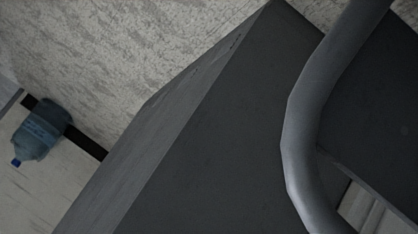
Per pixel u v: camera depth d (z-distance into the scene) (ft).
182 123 4.316
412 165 1.184
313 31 4.800
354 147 1.133
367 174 1.134
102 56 8.160
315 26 4.818
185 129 4.180
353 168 1.123
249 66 4.489
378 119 1.170
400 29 1.241
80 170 12.665
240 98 4.404
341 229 1.084
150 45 6.956
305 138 1.060
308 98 1.052
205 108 4.274
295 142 1.062
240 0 5.108
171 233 3.989
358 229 4.237
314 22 4.781
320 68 1.050
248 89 4.446
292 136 1.063
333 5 4.462
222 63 4.571
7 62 11.359
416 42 1.253
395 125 1.185
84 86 9.837
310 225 1.090
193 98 4.658
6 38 10.023
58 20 7.930
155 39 6.739
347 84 1.154
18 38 9.635
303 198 1.074
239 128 4.351
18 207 12.008
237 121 4.356
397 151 1.175
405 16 4.114
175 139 4.137
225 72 4.397
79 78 9.616
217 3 5.356
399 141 1.182
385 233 4.117
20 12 8.507
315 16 4.705
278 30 4.660
